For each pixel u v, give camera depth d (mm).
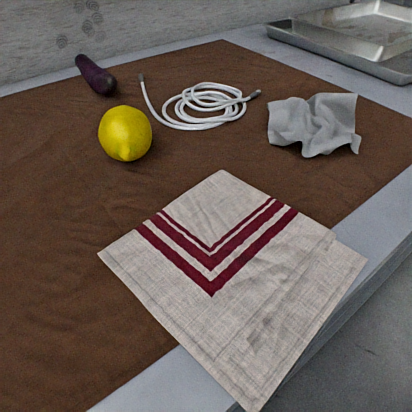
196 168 445
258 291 300
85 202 394
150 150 476
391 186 421
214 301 292
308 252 334
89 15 686
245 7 938
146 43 810
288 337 271
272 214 374
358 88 650
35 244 344
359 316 1202
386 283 1308
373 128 529
